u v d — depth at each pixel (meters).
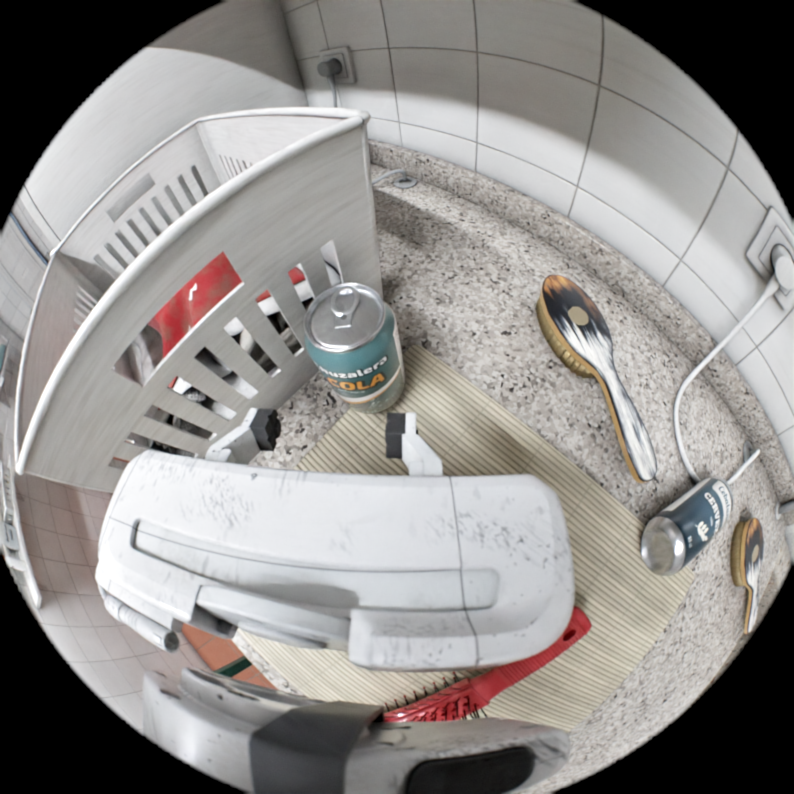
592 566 0.221
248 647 0.218
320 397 0.315
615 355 0.301
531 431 0.277
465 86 0.253
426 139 0.380
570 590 0.074
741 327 0.176
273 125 0.210
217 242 0.143
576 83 0.158
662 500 0.234
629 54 0.072
